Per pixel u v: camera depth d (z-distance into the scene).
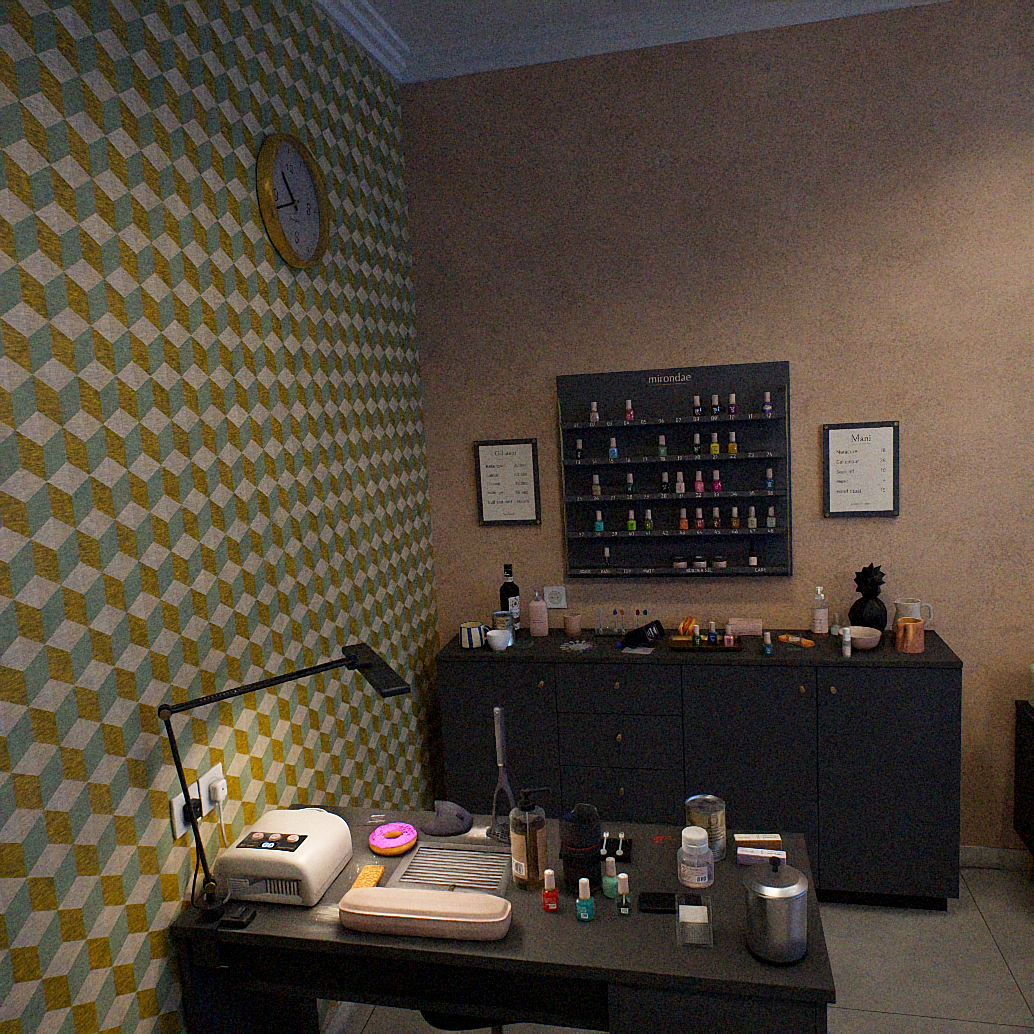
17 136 1.352
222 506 1.888
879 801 2.700
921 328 2.788
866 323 2.823
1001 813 2.954
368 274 2.736
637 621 3.043
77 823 1.439
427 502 3.239
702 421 2.893
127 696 1.569
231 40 1.976
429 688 3.204
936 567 2.885
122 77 1.601
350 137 2.625
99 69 1.540
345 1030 2.397
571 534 3.054
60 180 1.440
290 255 2.163
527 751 2.948
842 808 2.730
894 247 2.771
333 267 2.481
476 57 2.938
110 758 1.521
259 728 2.015
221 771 1.841
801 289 2.853
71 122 1.469
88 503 1.484
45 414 1.394
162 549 1.679
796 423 2.919
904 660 2.623
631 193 2.931
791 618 3.018
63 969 1.400
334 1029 2.334
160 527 1.675
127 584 1.577
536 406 3.114
